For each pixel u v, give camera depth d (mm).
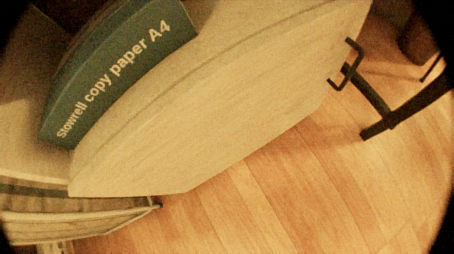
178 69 119
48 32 159
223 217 425
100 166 125
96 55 89
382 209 281
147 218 497
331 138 392
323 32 116
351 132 375
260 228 385
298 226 355
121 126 124
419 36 221
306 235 341
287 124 343
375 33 415
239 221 408
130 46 101
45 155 116
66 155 147
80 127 130
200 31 128
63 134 120
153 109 117
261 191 416
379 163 321
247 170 445
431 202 201
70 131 124
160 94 120
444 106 229
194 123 151
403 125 311
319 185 370
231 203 431
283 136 440
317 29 109
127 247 487
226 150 276
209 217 437
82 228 312
